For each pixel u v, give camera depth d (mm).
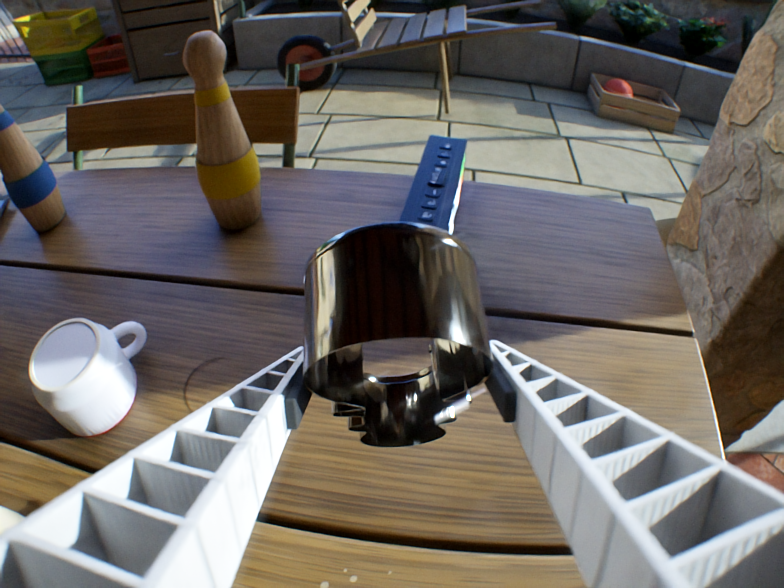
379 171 1923
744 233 681
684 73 2298
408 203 433
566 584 279
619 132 2263
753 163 643
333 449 351
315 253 89
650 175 1995
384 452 350
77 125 639
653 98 2482
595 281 468
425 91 2464
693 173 2050
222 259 485
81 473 323
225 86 406
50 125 2475
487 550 312
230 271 473
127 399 361
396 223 84
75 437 344
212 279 467
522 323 432
